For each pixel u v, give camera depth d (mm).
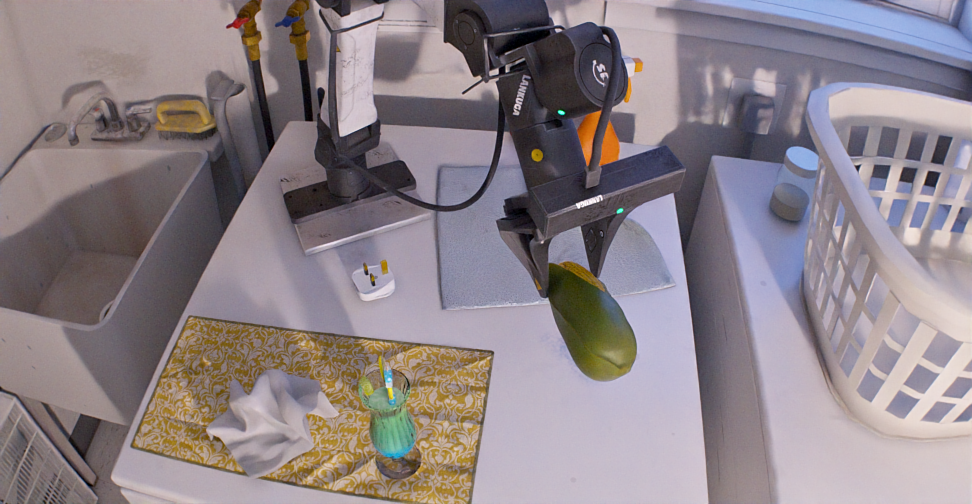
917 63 1089
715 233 1081
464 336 830
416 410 748
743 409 838
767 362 809
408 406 752
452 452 710
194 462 679
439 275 905
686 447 716
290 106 1354
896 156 856
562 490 679
